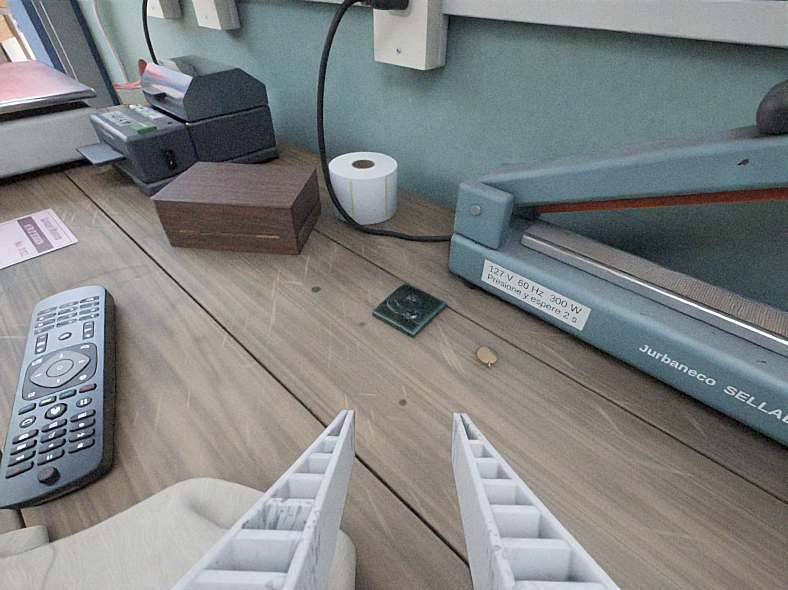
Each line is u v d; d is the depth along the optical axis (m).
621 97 0.315
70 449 0.217
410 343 0.312
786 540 0.207
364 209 0.437
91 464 0.213
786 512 0.218
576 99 0.338
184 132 0.479
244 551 0.068
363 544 0.204
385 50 0.405
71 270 0.379
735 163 0.206
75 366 0.261
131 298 0.349
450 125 0.437
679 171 0.224
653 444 0.248
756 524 0.213
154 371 0.288
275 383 0.281
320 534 0.075
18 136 0.494
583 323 0.291
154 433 0.250
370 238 0.429
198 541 0.182
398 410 0.265
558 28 0.322
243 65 0.656
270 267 0.386
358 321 0.330
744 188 0.209
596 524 0.212
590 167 0.257
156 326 0.323
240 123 0.524
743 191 0.219
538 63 0.345
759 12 0.236
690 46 0.274
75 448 0.218
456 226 0.335
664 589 0.191
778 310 0.269
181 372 0.287
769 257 0.299
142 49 0.903
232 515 0.211
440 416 0.262
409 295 0.343
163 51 0.835
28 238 0.420
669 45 0.281
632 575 0.195
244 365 0.293
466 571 0.195
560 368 0.294
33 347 0.276
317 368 0.291
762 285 0.311
